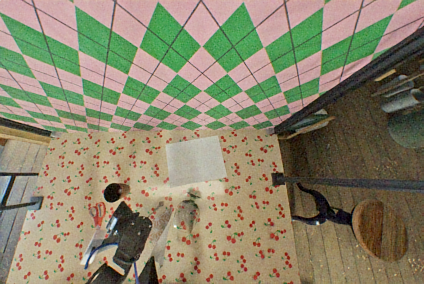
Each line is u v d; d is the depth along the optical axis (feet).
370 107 5.533
